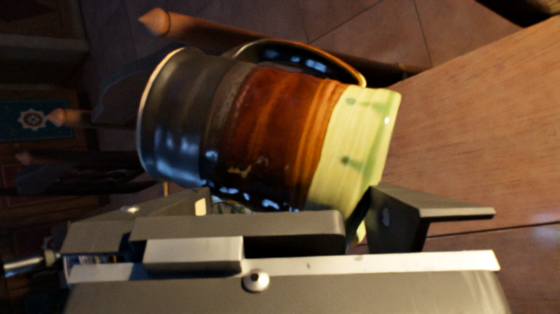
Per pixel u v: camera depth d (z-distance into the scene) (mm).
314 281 99
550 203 381
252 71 210
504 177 406
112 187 1390
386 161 496
